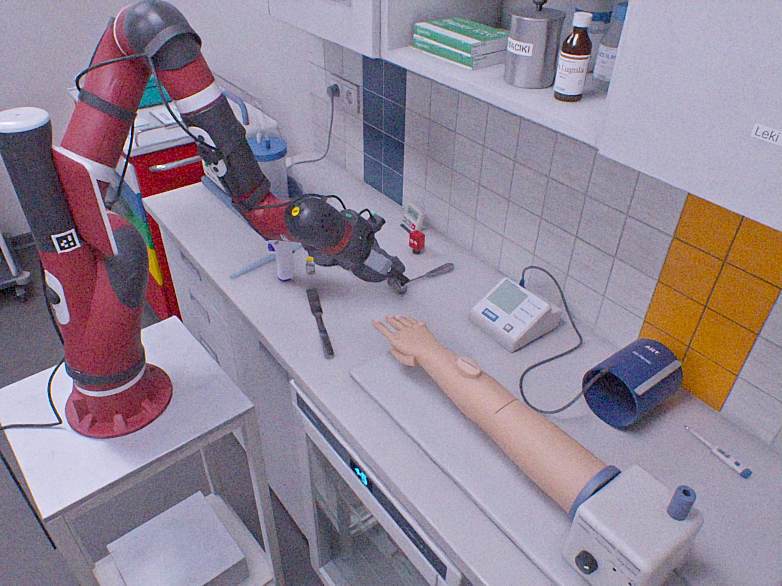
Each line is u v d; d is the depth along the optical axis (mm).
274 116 2304
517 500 1003
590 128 841
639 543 804
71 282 1043
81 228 1001
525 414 983
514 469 1052
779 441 1105
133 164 2154
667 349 1153
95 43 2987
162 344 1416
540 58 938
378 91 1704
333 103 1918
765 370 1078
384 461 1085
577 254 1332
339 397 1206
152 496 2055
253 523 1981
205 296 1765
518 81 966
